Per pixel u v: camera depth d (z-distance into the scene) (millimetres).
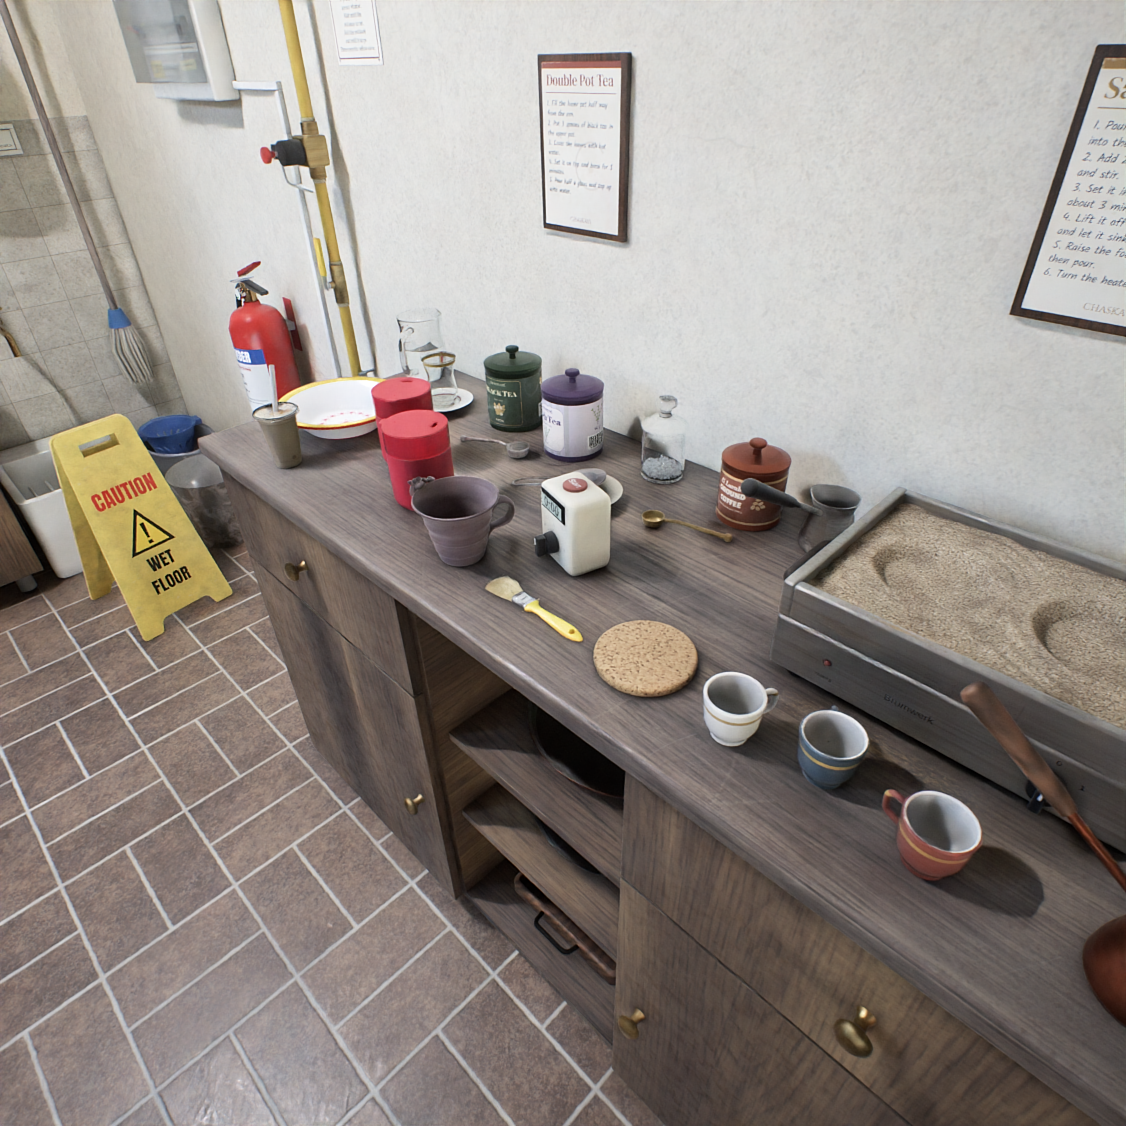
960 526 767
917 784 626
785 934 633
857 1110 673
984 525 757
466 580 881
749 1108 841
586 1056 1245
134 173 2307
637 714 698
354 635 1125
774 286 918
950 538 749
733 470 923
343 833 1615
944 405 832
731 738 647
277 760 1787
